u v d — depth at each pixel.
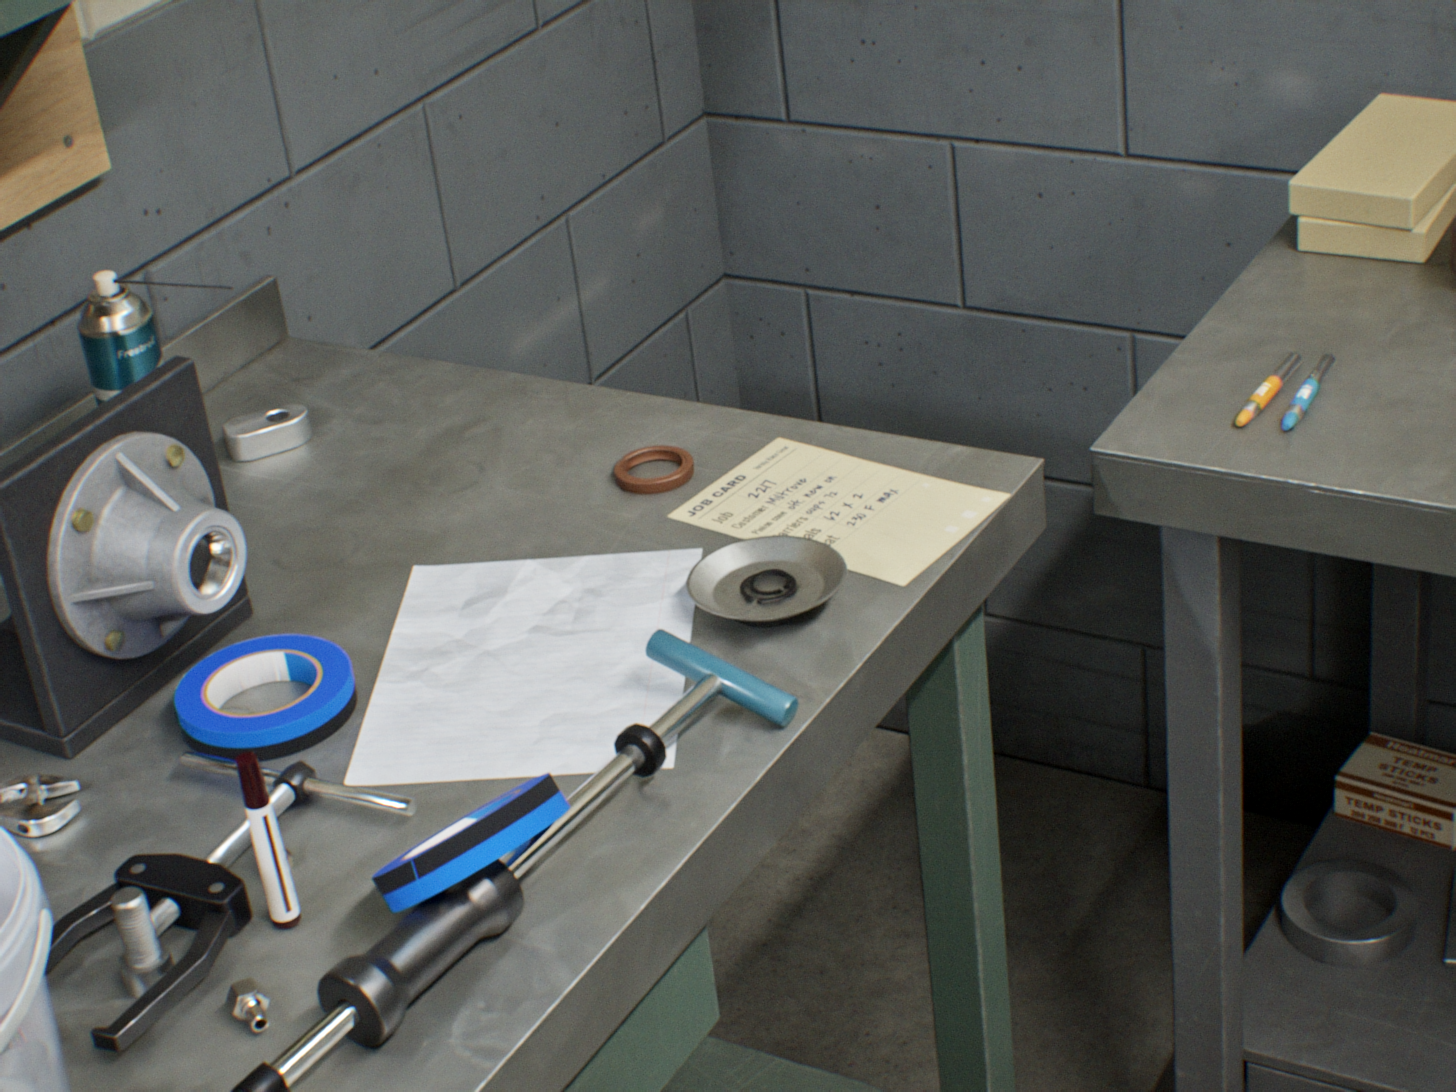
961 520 1.856
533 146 2.621
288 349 2.259
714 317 3.001
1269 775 2.953
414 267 2.481
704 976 1.618
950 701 1.972
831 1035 2.735
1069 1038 2.687
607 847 1.558
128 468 1.683
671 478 1.945
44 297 2.057
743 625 1.766
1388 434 1.940
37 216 2.035
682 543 1.876
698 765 1.624
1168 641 2.076
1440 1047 2.292
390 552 1.914
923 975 2.804
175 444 1.732
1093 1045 2.673
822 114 2.824
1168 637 2.074
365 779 1.651
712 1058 2.366
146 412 1.719
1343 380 2.025
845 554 1.833
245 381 2.210
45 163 2.007
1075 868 2.939
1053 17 2.620
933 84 2.732
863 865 2.990
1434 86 2.445
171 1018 1.460
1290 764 2.930
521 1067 1.415
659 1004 1.572
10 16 1.680
